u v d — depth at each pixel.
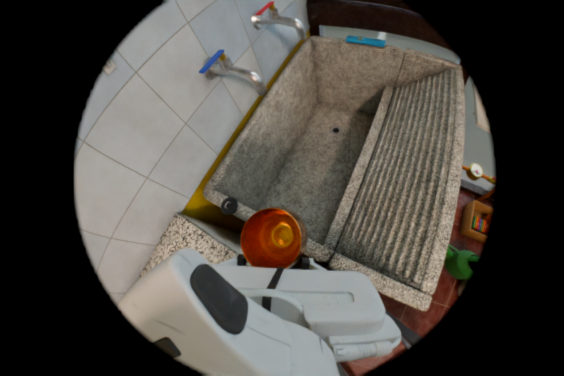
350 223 0.540
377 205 0.504
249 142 0.600
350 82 0.817
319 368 0.067
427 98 0.558
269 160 0.767
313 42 0.725
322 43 0.711
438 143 0.450
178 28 0.314
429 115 0.517
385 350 0.102
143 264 0.430
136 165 0.347
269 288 0.136
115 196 0.325
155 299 0.064
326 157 0.881
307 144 0.934
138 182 0.362
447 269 0.946
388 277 0.347
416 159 0.486
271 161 0.786
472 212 0.943
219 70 0.398
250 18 0.456
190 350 0.058
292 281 0.166
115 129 0.289
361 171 0.609
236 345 0.059
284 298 0.126
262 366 0.056
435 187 0.406
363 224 0.505
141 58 0.281
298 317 0.126
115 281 0.362
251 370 0.054
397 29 0.571
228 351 0.057
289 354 0.066
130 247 0.385
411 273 0.352
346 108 0.970
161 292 0.065
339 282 0.167
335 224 0.560
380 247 0.437
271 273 0.177
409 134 0.548
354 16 0.608
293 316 0.126
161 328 0.062
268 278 0.168
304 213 0.796
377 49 0.625
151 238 0.433
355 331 0.119
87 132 0.245
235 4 0.397
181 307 0.062
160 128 0.367
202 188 0.551
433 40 0.527
